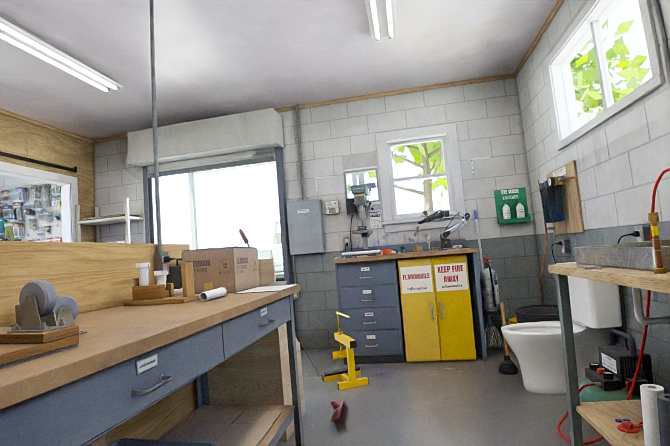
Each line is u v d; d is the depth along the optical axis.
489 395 2.417
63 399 0.652
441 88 3.931
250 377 2.095
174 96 3.702
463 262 3.210
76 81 3.205
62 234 4.301
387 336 3.306
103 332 0.927
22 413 0.576
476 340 3.417
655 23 1.687
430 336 3.228
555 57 2.814
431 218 3.625
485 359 3.134
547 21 2.844
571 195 2.771
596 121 2.297
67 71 2.883
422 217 3.912
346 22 2.735
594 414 1.563
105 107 3.790
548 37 2.904
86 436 0.689
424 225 3.877
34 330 0.711
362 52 3.180
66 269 1.358
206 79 3.417
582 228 2.653
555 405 2.169
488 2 2.608
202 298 1.531
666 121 1.699
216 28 2.669
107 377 0.756
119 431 1.519
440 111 3.921
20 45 2.489
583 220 2.651
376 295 3.343
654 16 1.686
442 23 2.834
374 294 3.347
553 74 2.916
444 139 3.983
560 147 2.869
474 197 3.812
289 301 2.020
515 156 3.757
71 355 0.687
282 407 1.966
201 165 4.326
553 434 1.847
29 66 2.884
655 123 1.778
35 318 0.725
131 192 4.566
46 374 0.585
